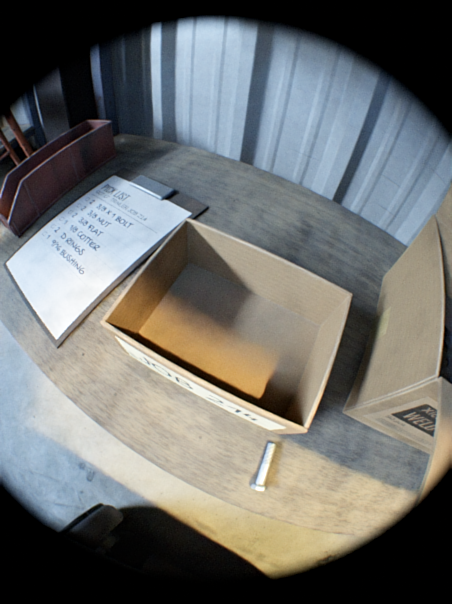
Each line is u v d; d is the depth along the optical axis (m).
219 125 0.515
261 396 0.274
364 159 0.405
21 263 0.339
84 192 0.432
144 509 0.352
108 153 0.473
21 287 0.317
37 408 0.424
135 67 0.428
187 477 0.228
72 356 0.282
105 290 0.326
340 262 0.381
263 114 0.442
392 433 0.239
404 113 0.266
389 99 0.264
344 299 0.259
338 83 0.299
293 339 0.310
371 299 0.352
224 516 0.358
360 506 0.203
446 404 0.112
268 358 0.297
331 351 0.224
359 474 0.227
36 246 0.357
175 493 0.378
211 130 0.534
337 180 0.458
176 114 0.533
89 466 0.383
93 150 0.429
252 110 0.430
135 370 0.283
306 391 0.236
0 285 0.321
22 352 0.480
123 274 0.339
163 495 0.374
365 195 0.467
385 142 0.344
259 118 0.453
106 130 0.423
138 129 0.623
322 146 0.438
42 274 0.331
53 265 0.340
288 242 0.391
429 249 0.226
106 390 0.268
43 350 0.281
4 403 0.410
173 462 0.235
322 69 0.288
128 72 0.447
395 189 0.410
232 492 0.221
